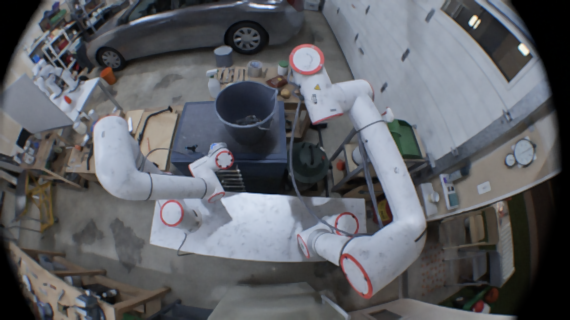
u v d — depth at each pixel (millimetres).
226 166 760
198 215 861
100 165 318
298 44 3035
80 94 1390
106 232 1535
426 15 1031
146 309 1124
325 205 969
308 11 3832
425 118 1360
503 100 558
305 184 1622
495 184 689
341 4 2737
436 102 1198
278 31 2384
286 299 1043
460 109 951
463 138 951
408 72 1499
